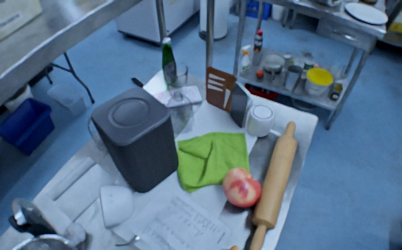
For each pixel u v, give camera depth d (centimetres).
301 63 210.2
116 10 37.1
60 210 62.3
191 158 71.6
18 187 163.5
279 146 68.5
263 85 193.3
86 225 59.9
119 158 52.1
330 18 134.2
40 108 188.9
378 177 165.4
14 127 182.7
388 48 275.4
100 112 53.4
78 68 249.2
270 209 56.6
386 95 220.4
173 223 58.7
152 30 252.4
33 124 172.1
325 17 135.4
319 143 185.9
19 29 31.6
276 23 303.0
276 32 289.0
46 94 225.1
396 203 151.8
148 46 272.7
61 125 200.3
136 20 253.5
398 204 151.3
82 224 60.1
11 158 179.3
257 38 209.6
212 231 58.8
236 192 57.5
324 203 155.5
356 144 184.6
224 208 62.5
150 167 57.4
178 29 295.4
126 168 54.4
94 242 57.3
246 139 76.2
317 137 189.5
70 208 62.1
